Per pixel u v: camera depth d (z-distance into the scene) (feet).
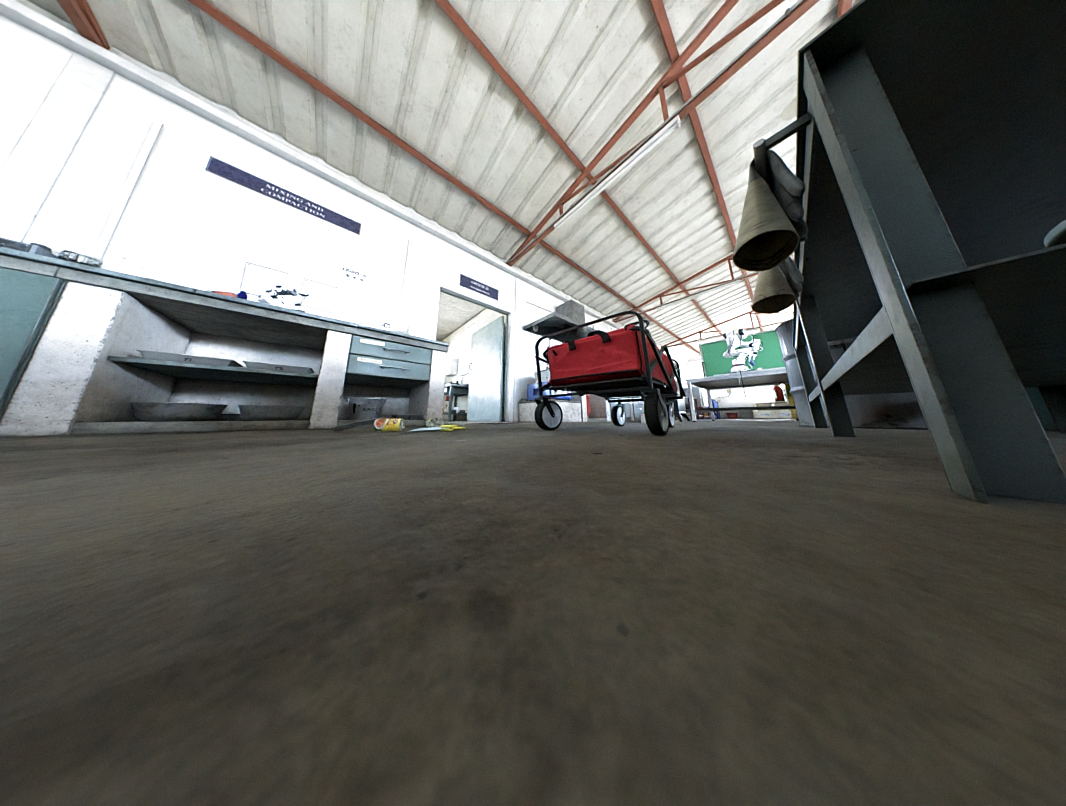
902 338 0.624
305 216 6.156
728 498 0.522
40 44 4.075
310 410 5.390
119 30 4.420
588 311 14.781
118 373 3.139
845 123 0.782
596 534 0.362
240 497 0.537
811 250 1.749
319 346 5.385
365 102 5.711
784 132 0.976
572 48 5.287
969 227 1.541
